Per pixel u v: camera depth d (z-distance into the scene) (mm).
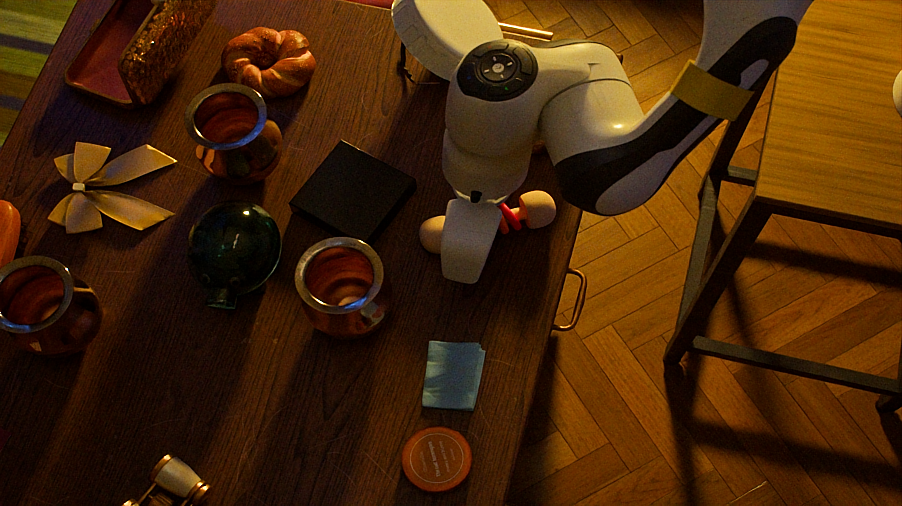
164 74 1285
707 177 2126
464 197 1127
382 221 1225
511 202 1261
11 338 1210
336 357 1189
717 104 900
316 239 1249
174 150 1303
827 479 2001
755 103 1849
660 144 931
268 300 1219
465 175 1052
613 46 2405
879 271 2167
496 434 1149
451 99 974
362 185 1243
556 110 988
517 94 939
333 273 1204
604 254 2200
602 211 986
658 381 2087
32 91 1343
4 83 2406
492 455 1140
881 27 1458
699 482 2006
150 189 1282
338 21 1373
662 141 928
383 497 1125
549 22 2436
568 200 995
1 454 1156
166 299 1223
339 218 1226
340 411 1164
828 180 1366
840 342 2109
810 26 1462
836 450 2023
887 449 2021
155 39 1221
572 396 2080
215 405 1171
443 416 1159
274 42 1321
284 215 1263
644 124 934
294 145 1301
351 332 1138
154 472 1107
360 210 1230
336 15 1377
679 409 2063
